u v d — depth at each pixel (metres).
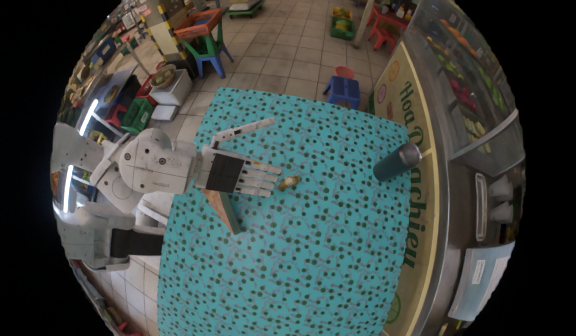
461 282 0.289
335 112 0.567
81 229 0.205
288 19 2.003
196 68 1.550
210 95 1.529
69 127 0.137
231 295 0.398
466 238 0.356
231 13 1.879
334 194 0.487
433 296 0.317
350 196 0.485
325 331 0.366
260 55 1.705
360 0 2.403
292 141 0.532
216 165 0.290
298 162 0.513
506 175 0.819
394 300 0.518
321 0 2.356
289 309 0.390
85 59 1.562
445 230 0.381
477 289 0.192
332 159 0.517
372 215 0.469
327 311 0.387
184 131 1.411
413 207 0.609
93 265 0.225
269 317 0.381
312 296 0.403
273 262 0.431
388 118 0.967
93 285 0.802
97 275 0.897
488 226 0.359
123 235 0.402
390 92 0.951
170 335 0.325
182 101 1.493
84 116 0.716
